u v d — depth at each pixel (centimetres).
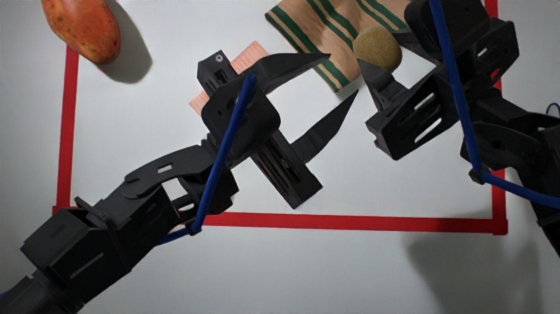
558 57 84.0
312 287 80.4
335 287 80.4
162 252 80.9
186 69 83.8
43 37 84.3
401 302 80.2
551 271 80.6
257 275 80.6
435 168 82.2
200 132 82.8
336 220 81.4
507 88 83.5
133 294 80.3
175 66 83.8
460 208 81.6
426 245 81.0
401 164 82.3
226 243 81.1
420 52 56.4
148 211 47.4
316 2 81.5
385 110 49.5
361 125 82.9
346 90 83.4
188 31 84.4
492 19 51.4
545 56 84.0
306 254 80.9
